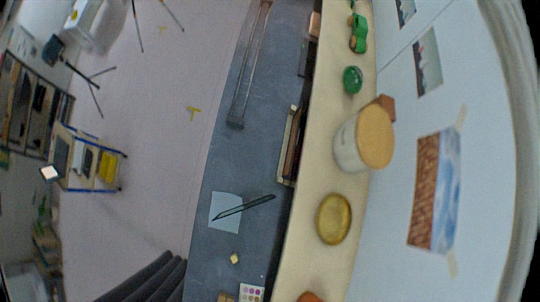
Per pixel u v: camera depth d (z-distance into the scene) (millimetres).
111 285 1514
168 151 1791
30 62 673
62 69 1492
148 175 1743
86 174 1163
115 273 1549
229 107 1004
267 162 983
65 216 1521
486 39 90
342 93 497
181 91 1876
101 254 1553
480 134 129
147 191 1722
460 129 180
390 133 344
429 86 277
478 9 92
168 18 1983
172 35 1954
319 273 434
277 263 922
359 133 338
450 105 211
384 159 336
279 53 1065
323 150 473
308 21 1113
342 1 547
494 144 94
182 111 1851
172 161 1782
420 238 244
